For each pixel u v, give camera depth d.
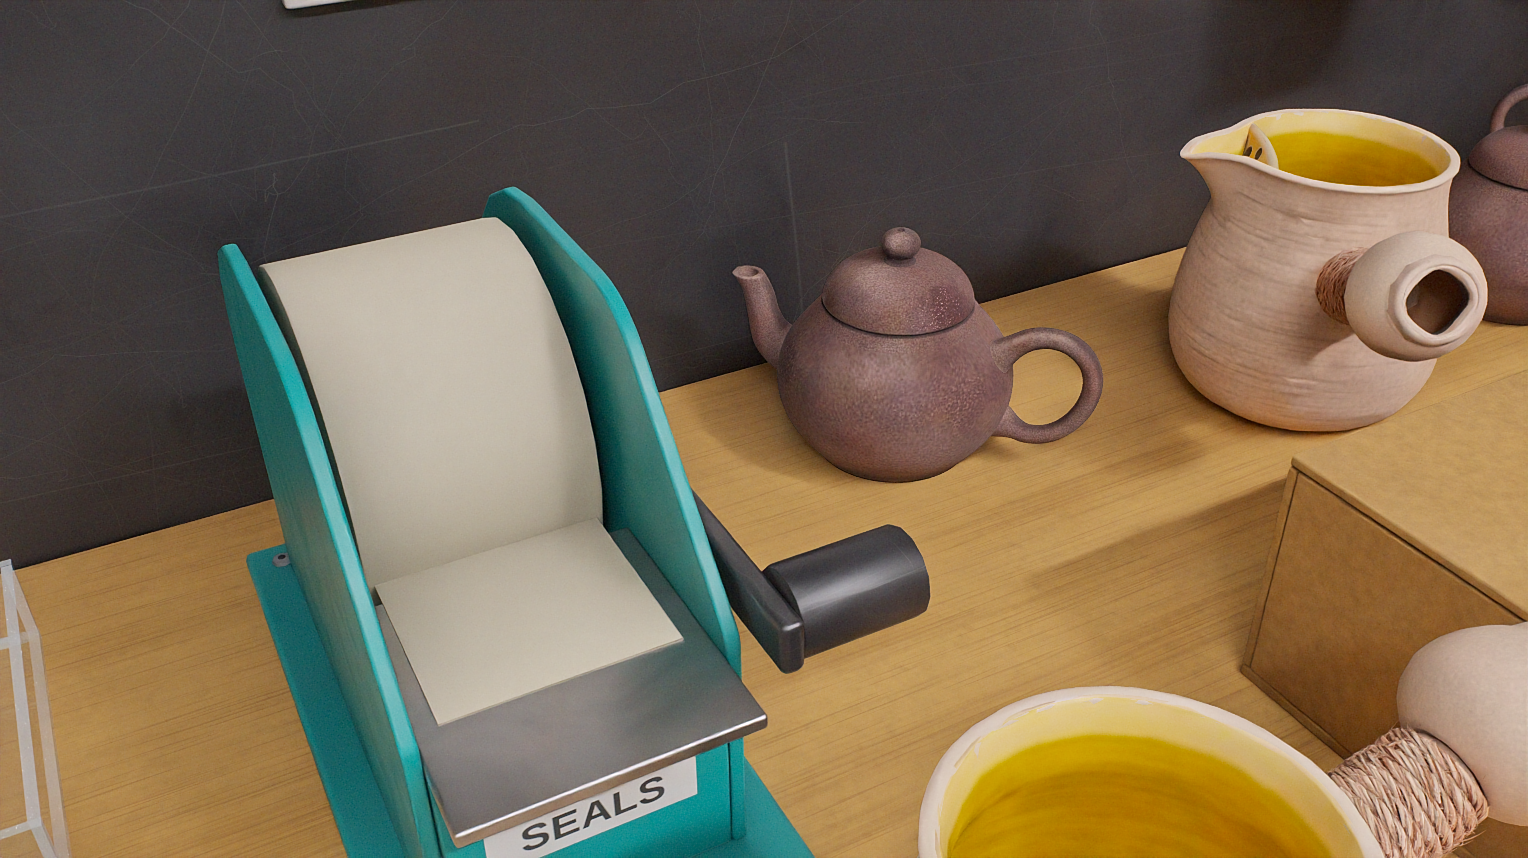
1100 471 0.477
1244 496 0.465
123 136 0.391
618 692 0.295
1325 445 0.356
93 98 0.383
